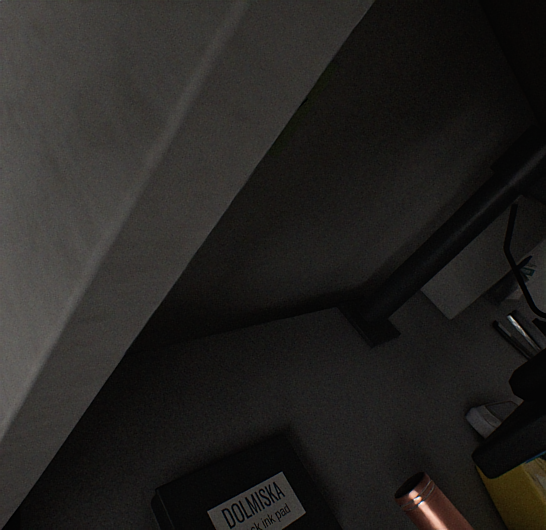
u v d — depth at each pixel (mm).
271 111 61
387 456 410
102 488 243
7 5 80
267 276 473
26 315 77
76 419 102
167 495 245
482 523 418
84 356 82
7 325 83
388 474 391
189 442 298
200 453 297
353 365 493
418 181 523
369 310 572
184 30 51
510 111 527
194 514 246
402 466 411
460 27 329
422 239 739
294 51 55
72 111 67
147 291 78
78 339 76
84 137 65
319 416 396
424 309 764
